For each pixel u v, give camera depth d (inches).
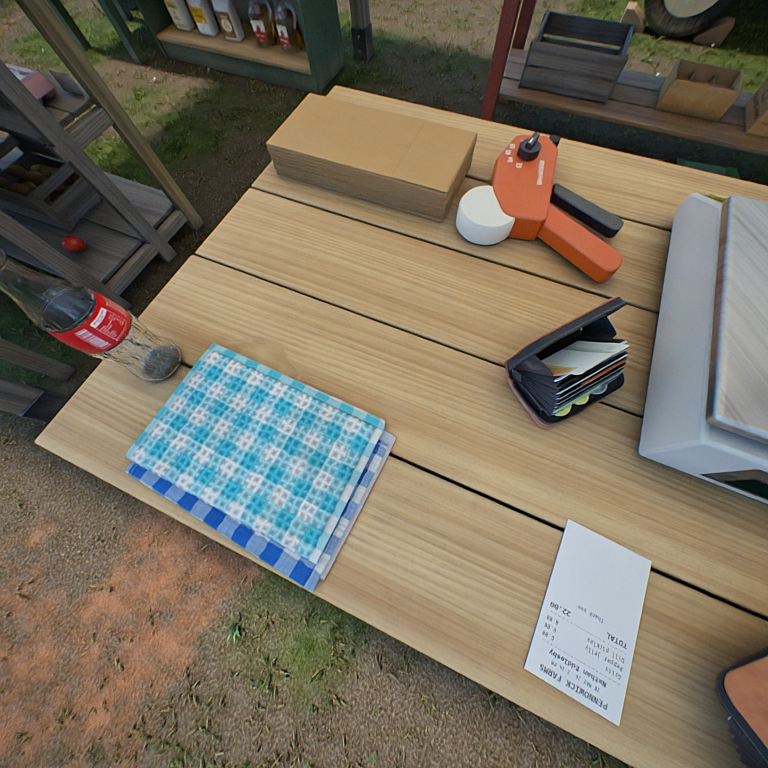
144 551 41.67
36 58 88.40
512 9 48.99
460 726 34.60
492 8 93.44
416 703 35.39
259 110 77.18
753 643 10.07
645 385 13.40
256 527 11.22
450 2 95.34
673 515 11.47
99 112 42.86
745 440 9.15
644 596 10.55
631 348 14.06
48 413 45.24
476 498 11.85
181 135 74.19
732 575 10.74
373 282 15.71
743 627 10.23
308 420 12.69
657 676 9.82
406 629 10.40
